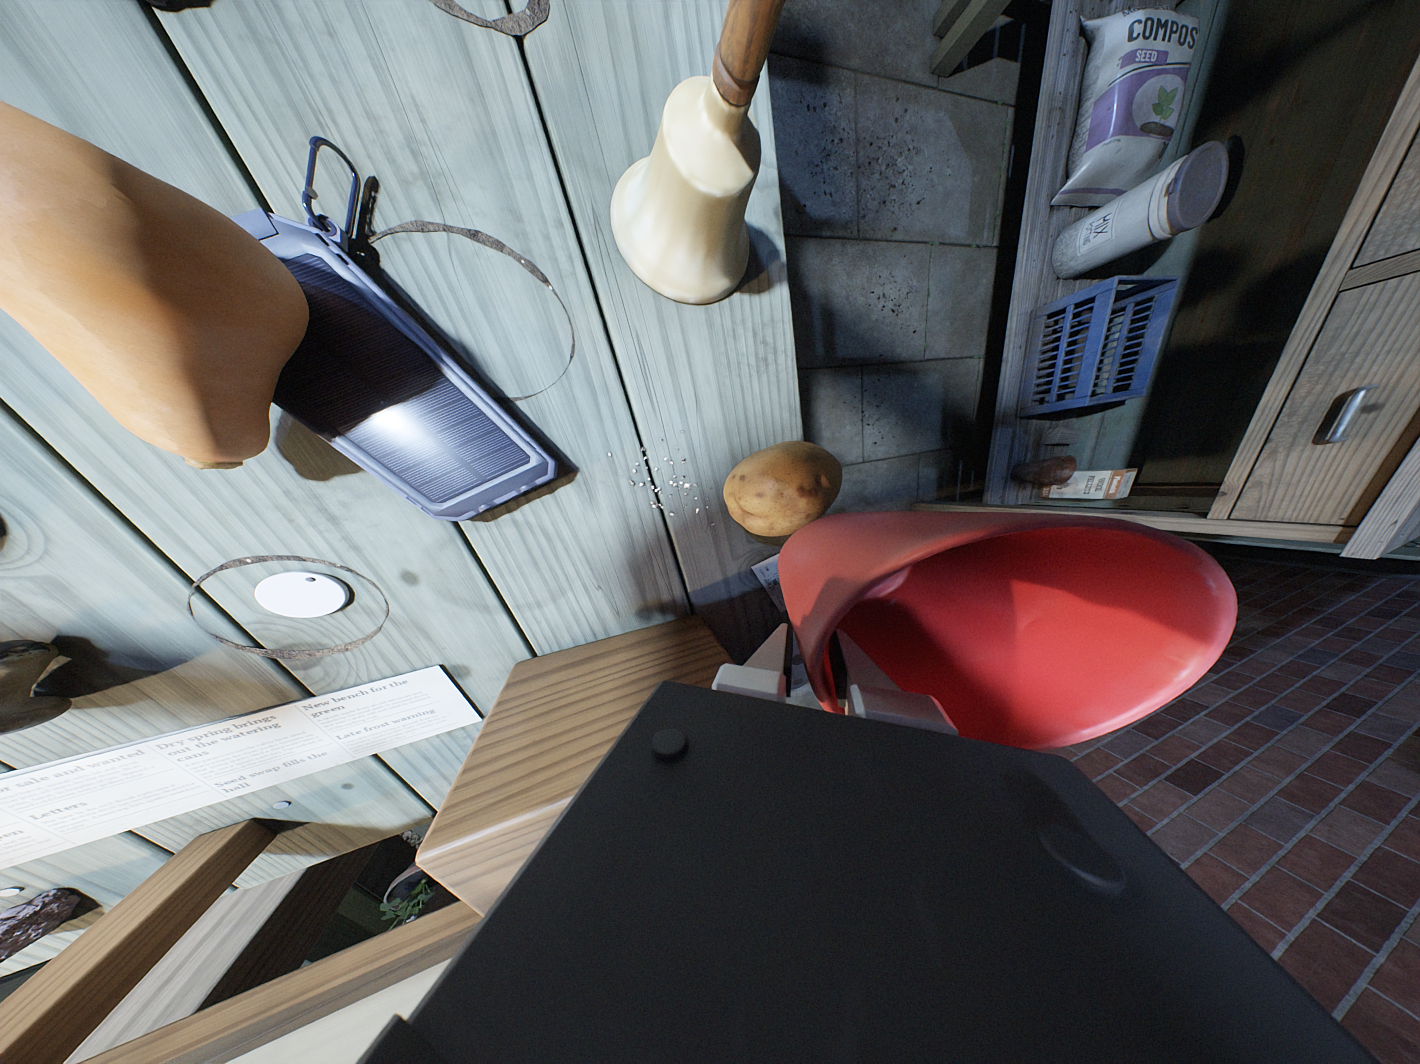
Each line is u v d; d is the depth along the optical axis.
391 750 0.210
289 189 0.124
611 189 0.152
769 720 0.054
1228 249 0.798
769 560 0.252
